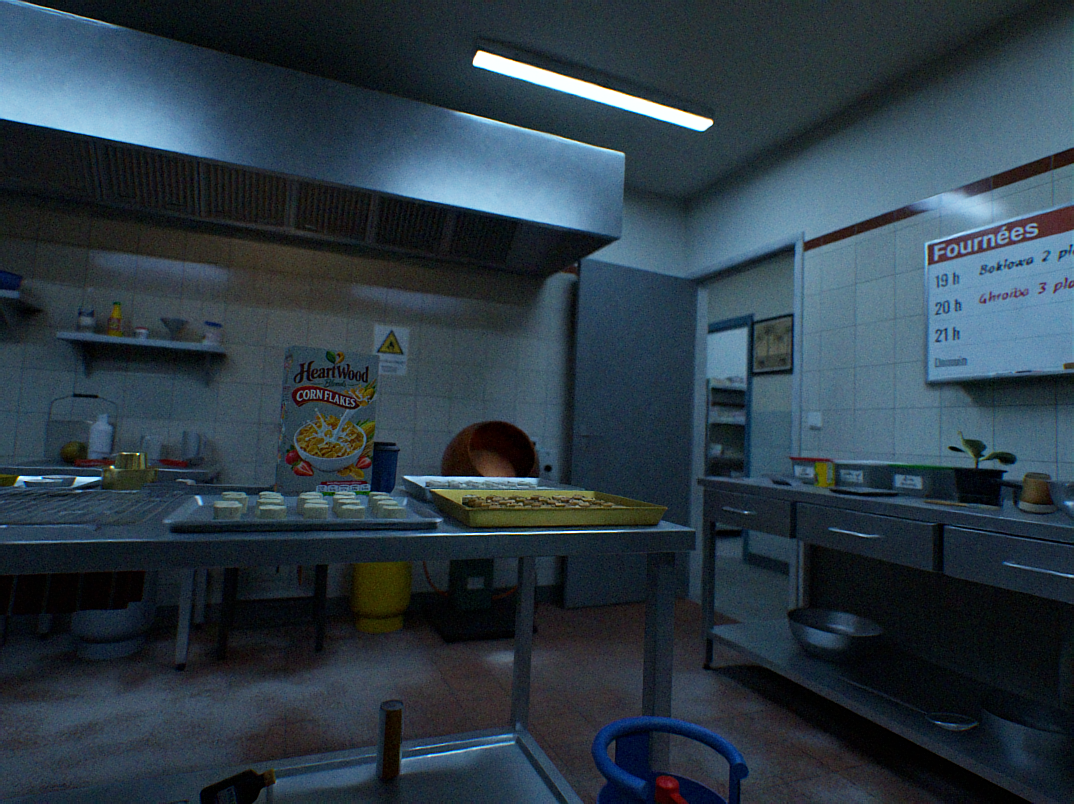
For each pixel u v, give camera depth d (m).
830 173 3.015
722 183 3.796
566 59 2.667
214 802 1.212
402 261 3.370
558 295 3.733
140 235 2.888
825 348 2.970
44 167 2.616
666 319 3.865
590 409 3.580
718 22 2.384
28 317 2.705
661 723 0.929
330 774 1.348
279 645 2.688
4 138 2.507
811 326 3.061
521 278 3.643
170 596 2.866
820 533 2.066
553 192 2.747
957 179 2.421
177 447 2.907
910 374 2.550
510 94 2.965
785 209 3.282
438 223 3.239
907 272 2.595
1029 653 2.073
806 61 2.598
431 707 2.160
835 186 2.981
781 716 2.219
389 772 1.336
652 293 3.823
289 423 1.194
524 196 2.690
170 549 0.777
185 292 2.950
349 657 2.590
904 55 2.524
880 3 2.237
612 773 0.783
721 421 6.403
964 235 2.362
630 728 0.918
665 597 1.092
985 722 1.771
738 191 3.650
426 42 2.595
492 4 2.345
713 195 3.871
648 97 2.865
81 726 1.904
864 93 2.810
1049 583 1.439
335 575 3.156
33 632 2.658
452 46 2.614
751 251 3.488
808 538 2.111
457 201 2.569
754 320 5.195
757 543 4.977
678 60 2.636
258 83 2.286
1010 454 1.843
